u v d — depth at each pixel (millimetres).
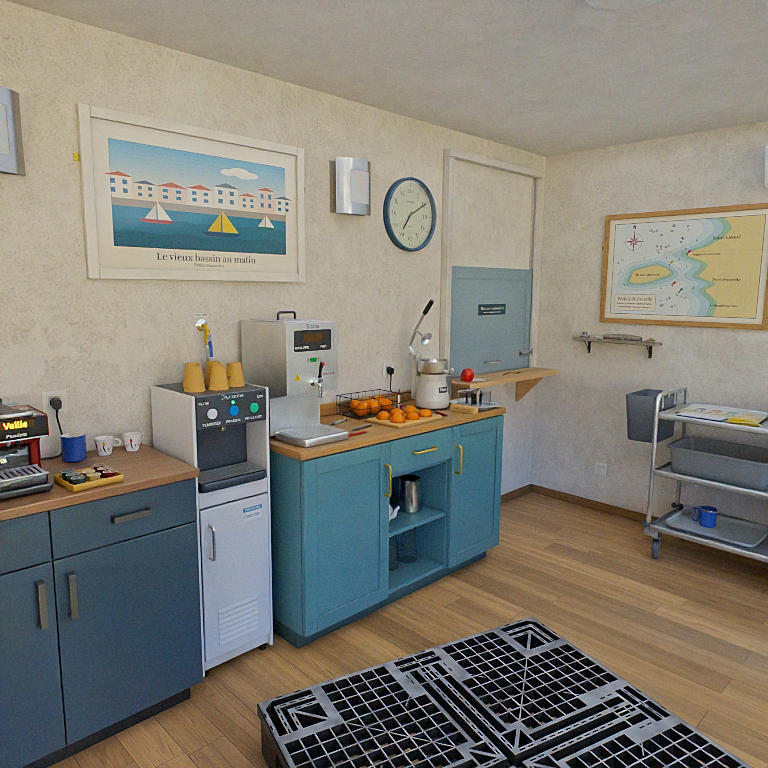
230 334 2753
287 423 2694
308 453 2448
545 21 2150
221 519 2372
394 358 3504
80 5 2059
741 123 3437
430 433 2970
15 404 2184
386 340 3443
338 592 2664
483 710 2052
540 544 3729
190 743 2081
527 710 2068
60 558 1870
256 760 2009
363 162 3046
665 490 3972
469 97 3013
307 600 2536
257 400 2426
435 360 3327
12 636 1791
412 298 3553
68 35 2171
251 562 2492
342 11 2087
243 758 2017
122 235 2365
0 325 2125
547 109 3203
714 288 3639
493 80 2764
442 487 3158
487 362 4038
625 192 3970
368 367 3369
